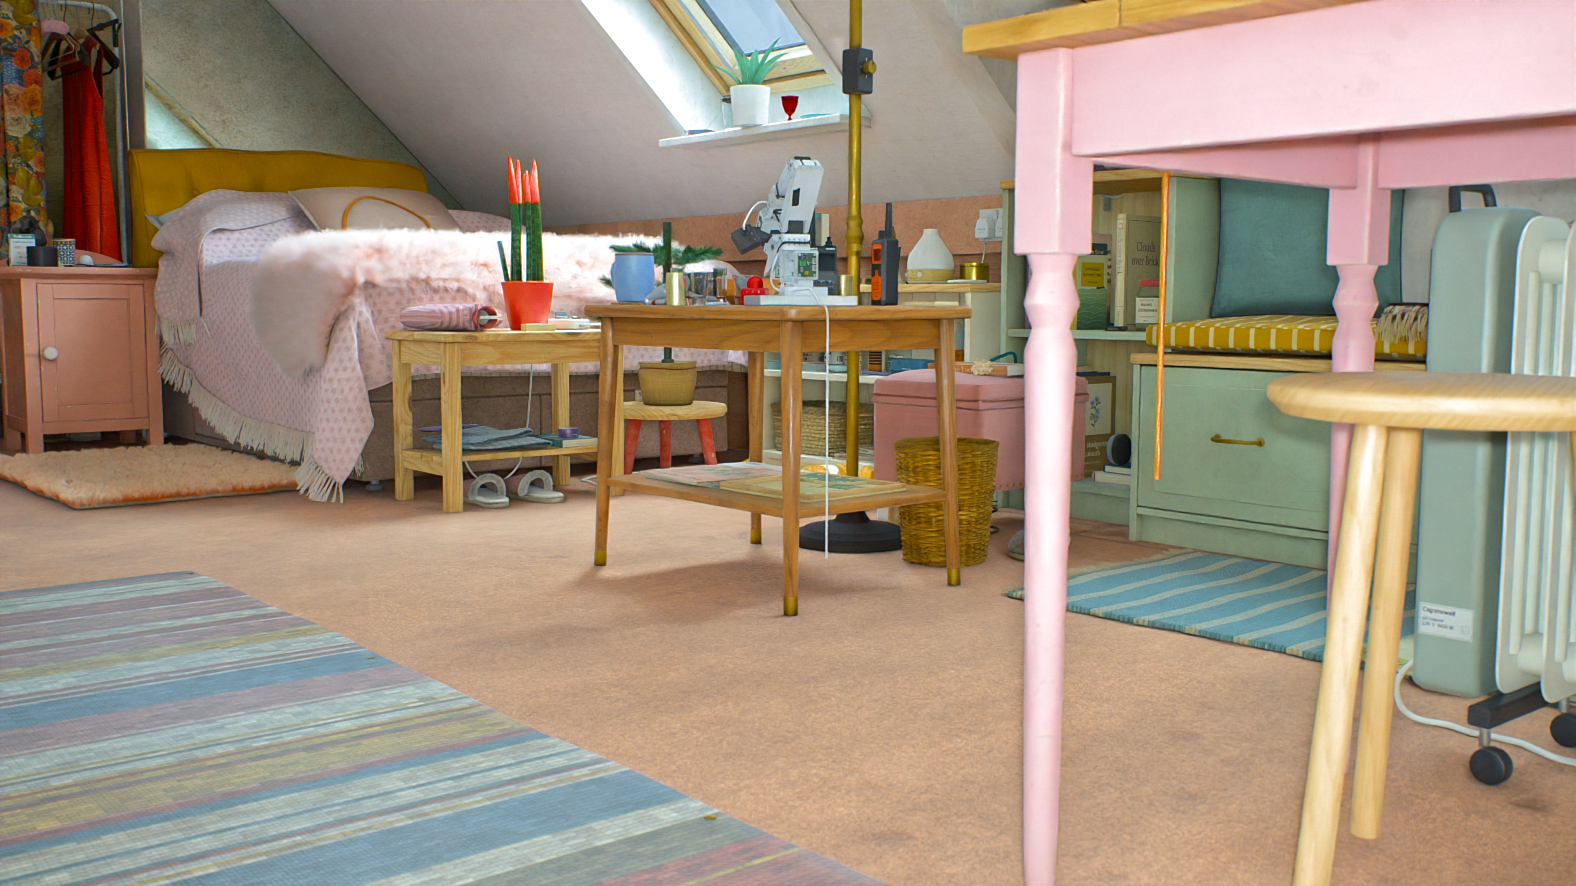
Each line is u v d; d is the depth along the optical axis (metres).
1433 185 1.490
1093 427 3.580
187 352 4.786
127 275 4.796
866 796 1.536
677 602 2.511
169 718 1.800
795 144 4.320
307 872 1.319
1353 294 1.551
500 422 4.101
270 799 1.509
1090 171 1.208
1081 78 1.176
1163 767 1.634
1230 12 1.033
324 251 3.862
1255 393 2.902
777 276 4.335
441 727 1.764
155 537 3.174
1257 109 1.058
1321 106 1.021
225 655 2.115
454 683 1.981
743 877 1.310
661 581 2.697
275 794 1.524
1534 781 1.590
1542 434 1.613
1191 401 3.021
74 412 4.744
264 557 2.934
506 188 5.754
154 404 4.898
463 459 3.598
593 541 3.137
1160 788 1.564
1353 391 1.118
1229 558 2.892
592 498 3.808
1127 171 3.275
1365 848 1.394
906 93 3.820
